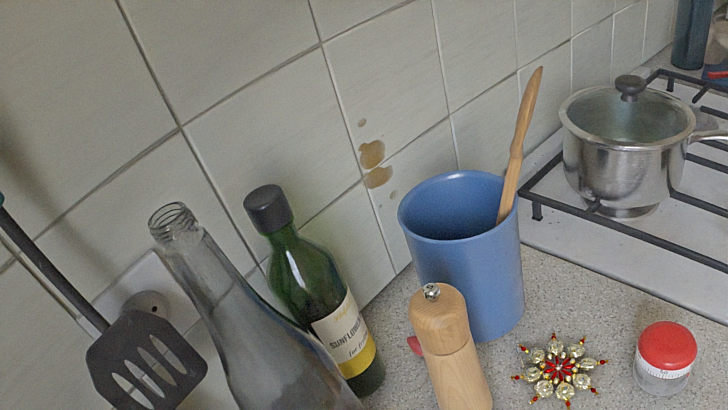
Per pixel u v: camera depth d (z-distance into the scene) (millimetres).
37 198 242
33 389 287
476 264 482
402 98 500
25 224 241
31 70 201
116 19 231
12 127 208
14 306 254
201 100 316
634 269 663
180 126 314
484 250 472
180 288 368
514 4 570
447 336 409
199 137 330
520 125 378
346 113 447
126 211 305
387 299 622
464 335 426
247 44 323
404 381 559
